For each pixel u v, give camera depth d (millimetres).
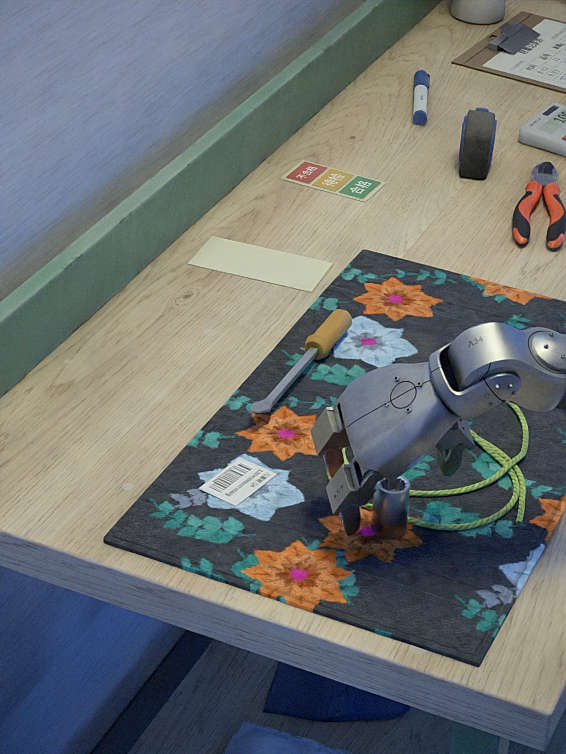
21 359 1689
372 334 1798
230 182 2045
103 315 1808
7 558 1520
